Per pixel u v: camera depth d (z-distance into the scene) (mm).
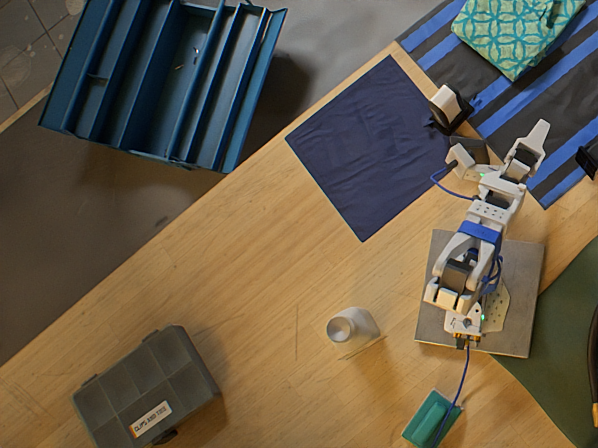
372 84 1166
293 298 1072
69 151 2031
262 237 1099
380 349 1052
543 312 1063
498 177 973
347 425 1020
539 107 1154
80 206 1984
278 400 1030
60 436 1010
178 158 1775
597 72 1169
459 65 1174
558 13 1186
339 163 1130
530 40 1152
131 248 1950
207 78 1992
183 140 1941
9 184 2003
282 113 2060
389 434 1017
